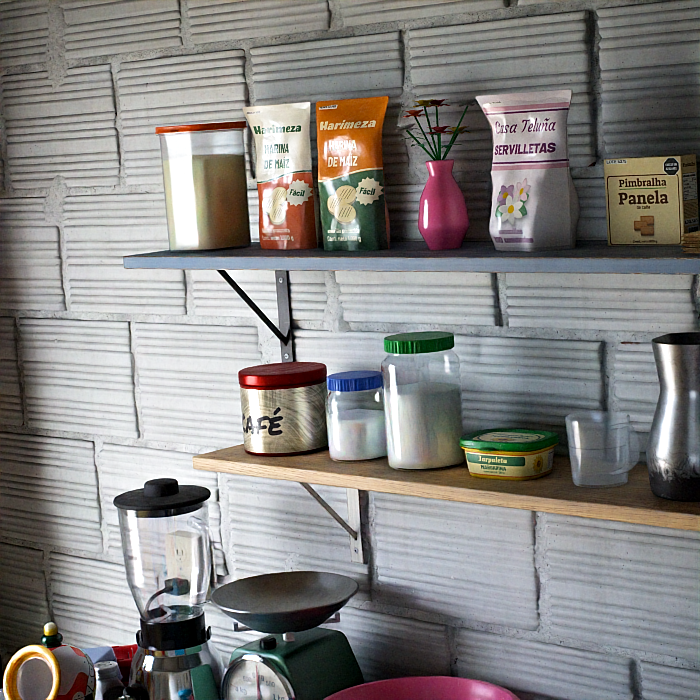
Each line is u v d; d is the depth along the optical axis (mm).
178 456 2980
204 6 2788
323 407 2592
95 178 3026
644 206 2184
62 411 3180
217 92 2792
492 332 2496
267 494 2849
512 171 2250
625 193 2198
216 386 2891
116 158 2984
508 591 2535
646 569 2364
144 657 2726
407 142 2538
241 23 2734
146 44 2889
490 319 2484
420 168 2533
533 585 2502
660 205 2169
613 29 2280
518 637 2539
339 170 2449
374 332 2640
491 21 2410
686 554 2318
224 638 2970
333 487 2744
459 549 2586
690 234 2036
